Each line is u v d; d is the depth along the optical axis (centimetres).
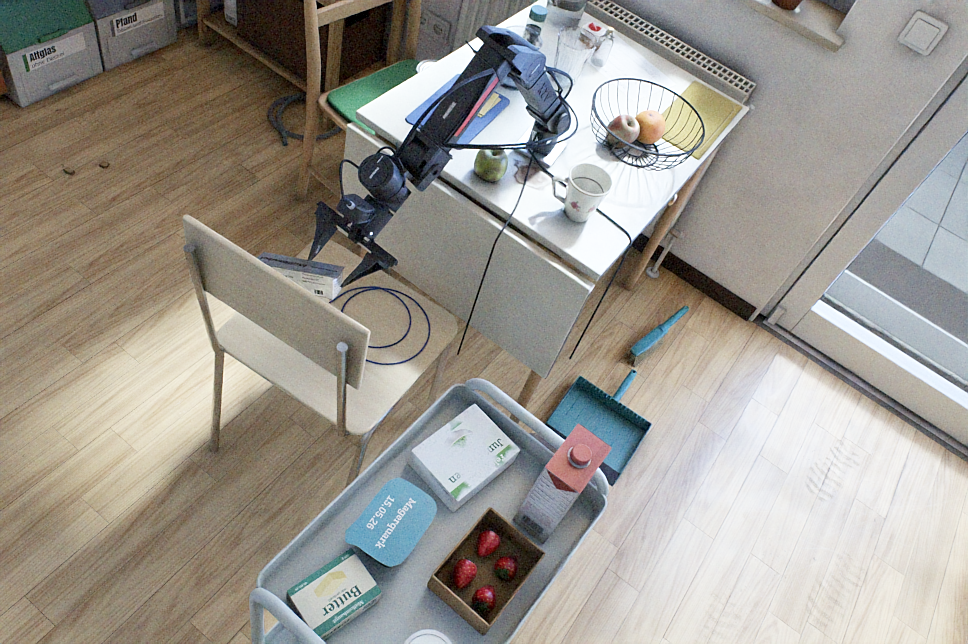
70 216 223.3
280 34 258.7
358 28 258.7
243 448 191.7
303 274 130.3
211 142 254.0
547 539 117.0
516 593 106.5
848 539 214.2
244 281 128.2
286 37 257.8
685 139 184.6
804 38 197.3
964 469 239.0
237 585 171.8
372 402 156.5
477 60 129.4
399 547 106.2
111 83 260.6
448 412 126.8
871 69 192.3
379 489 116.0
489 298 171.0
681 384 235.0
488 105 174.8
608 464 211.5
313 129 220.7
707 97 198.1
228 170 248.0
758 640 190.5
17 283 206.1
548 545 116.5
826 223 222.7
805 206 223.5
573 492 103.3
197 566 172.4
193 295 216.0
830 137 207.9
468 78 122.2
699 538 204.2
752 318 257.4
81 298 207.6
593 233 157.9
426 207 165.6
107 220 225.3
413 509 110.0
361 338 120.7
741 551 204.6
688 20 212.1
